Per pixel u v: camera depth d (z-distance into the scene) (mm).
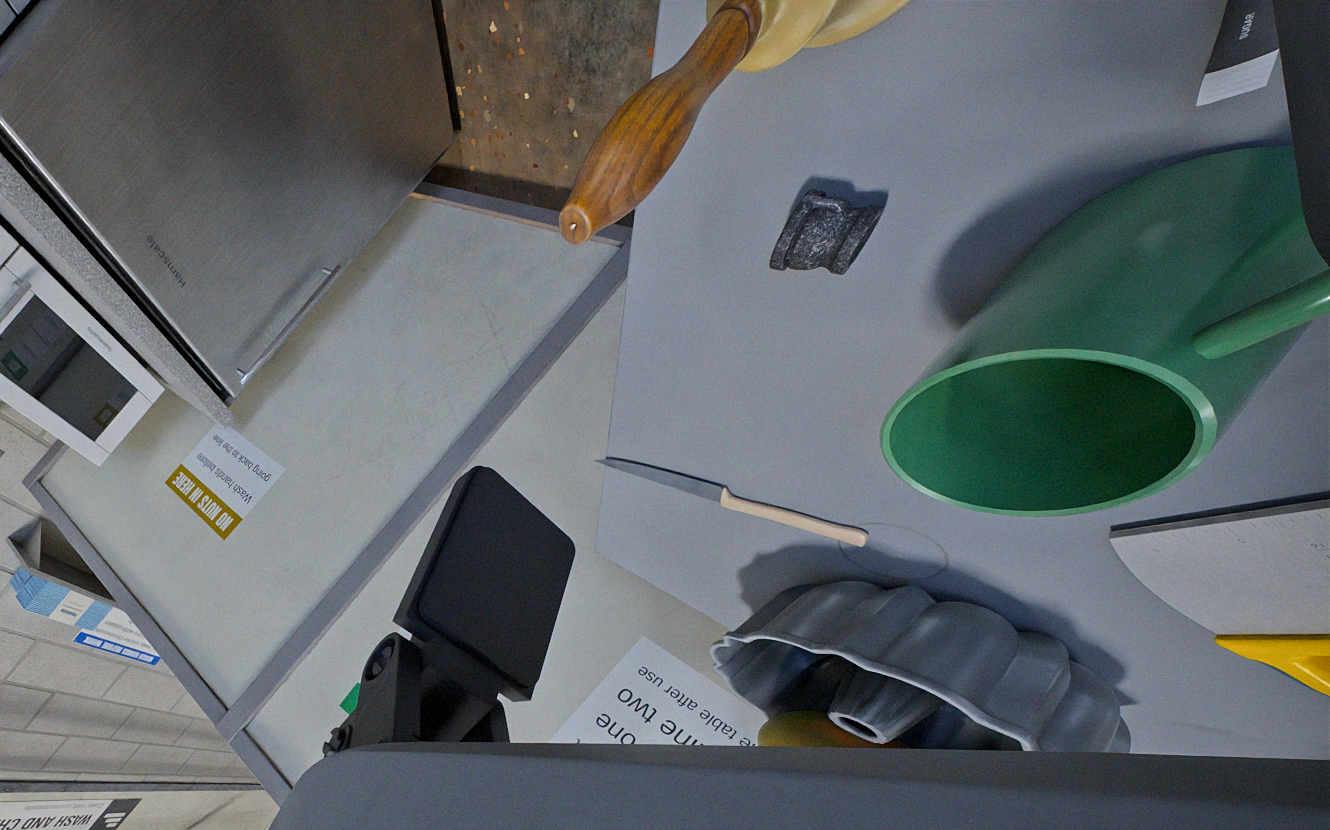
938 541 337
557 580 101
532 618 95
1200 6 144
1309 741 280
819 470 356
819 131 218
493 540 94
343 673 898
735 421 372
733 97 228
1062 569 297
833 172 225
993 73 176
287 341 1231
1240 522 222
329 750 94
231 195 873
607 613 769
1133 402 194
